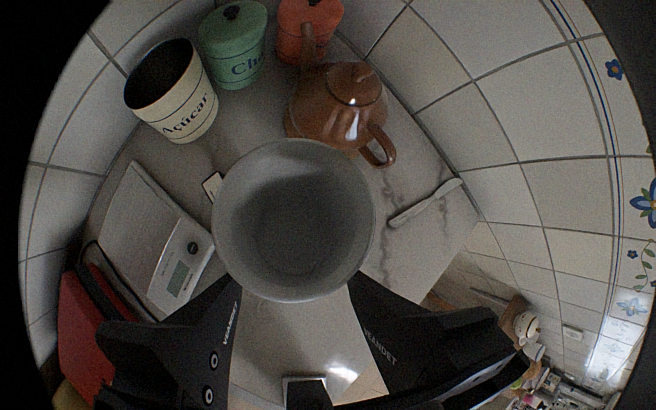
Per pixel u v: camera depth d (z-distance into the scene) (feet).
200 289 0.769
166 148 0.573
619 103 0.340
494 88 0.716
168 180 0.616
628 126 0.368
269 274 0.367
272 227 0.490
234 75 0.584
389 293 0.321
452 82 0.828
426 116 1.143
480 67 0.666
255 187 0.341
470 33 0.542
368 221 0.349
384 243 1.214
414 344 0.236
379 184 1.148
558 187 0.878
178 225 0.641
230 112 0.713
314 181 0.417
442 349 0.192
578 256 1.081
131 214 0.476
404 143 1.181
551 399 2.998
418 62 0.829
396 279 1.286
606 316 1.167
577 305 1.425
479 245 1.980
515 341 2.272
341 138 0.761
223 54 0.422
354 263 0.331
